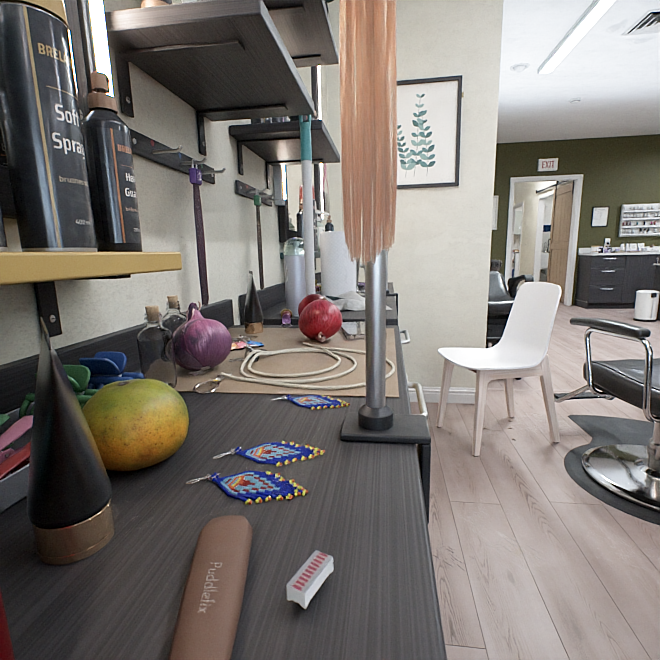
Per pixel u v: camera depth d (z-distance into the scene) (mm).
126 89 579
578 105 5135
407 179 2499
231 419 404
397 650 166
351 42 207
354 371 553
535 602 1176
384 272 339
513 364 2069
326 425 385
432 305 2634
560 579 1255
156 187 668
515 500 1655
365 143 216
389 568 209
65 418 200
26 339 429
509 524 1512
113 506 267
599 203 6845
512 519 1539
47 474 205
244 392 478
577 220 6926
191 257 788
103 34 493
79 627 180
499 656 1022
